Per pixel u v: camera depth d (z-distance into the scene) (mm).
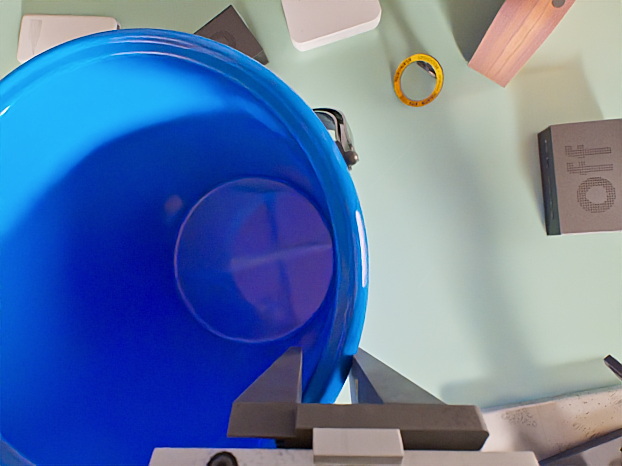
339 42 456
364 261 178
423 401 108
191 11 487
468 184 427
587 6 417
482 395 416
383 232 439
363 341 437
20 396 233
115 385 290
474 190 426
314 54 460
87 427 241
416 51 442
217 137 328
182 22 488
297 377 133
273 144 288
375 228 440
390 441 92
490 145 426
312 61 460
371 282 438
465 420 97
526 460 93
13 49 524
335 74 455
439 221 430
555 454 391
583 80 414
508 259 418
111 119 266
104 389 280
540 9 315
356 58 453
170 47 199
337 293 183
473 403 417
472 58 408
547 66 421
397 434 94
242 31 443
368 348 436
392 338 432
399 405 100
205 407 288
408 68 443
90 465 213
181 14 489
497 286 418
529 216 416
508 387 412
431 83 438
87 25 493
